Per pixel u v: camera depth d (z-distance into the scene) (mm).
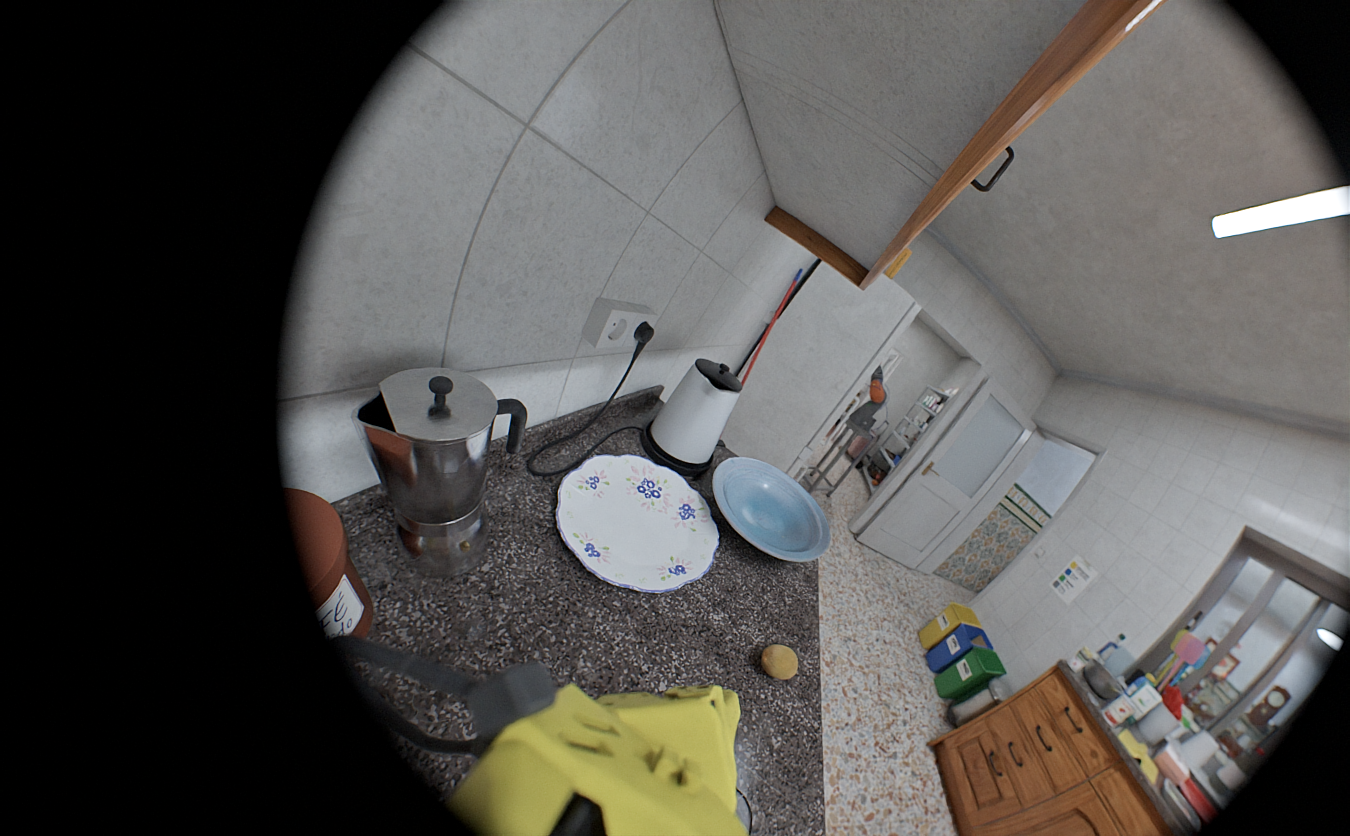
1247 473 633
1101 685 578
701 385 499
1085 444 1777
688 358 799
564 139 128
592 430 430
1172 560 821
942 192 196
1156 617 736
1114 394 1723
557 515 244
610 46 95
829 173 347
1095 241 1008
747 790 135
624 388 530
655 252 362
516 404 171
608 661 176
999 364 2380
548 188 147
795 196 493
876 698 1057
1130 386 1592
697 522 439
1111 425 1634
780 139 317
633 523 346
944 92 136
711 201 392
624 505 359
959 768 669
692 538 404
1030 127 753
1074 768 394
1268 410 590
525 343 222
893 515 2528
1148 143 454
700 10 116
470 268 120
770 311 1399
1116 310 1242
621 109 150
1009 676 1182
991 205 1372
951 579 2959
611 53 101
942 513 2550
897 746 818
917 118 175
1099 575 1155
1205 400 981
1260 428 627
